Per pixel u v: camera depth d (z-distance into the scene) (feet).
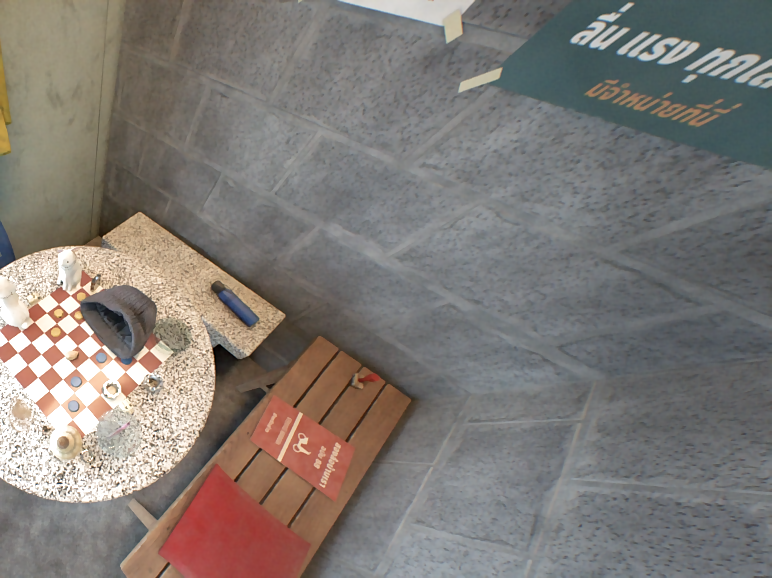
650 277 1.615
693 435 1.483
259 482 2.649
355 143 2.206
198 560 2.276
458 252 2.133
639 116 1.379
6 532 3.687
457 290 2.266
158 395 2.141
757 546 1.143
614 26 1.307
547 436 1.942
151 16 2.745
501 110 1.651
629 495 1.483
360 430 2.839
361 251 2.607
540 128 1.594
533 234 1.828
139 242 4.099
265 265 3.443
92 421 2.063
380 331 2.905
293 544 2.329
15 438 2.022
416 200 2.136
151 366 2.247
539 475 1.812
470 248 2.074
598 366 1.956
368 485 2.667
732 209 1.357
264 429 2.848
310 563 2.478
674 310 1.620
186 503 2.585
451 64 1.684
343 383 3.060
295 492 2.606
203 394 2.137
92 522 3.716
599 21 1.324
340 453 2.733
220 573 2.219
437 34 1.662
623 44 1.314
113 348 2.283
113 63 3.248
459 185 1.942
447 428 2.533
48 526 3.707
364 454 2.739
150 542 2.459
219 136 2.941
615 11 1.288
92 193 4.799
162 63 2.938
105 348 2.326
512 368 2.299
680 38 1.226
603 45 1.347
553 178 1.656
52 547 3.604
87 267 2.720
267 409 2.937
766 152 1.235
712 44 1.191
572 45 1.399
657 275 1.599
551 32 1.419
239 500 2.459
